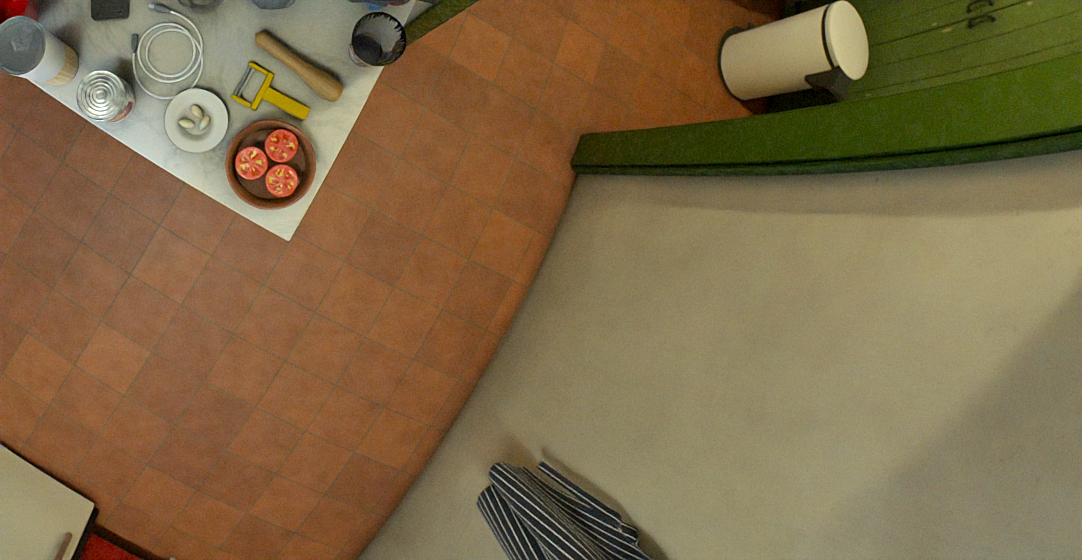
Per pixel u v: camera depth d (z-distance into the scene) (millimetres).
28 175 1674
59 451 1397
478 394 1429
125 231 1630
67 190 1663
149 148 865
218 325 1546
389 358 1511
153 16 929
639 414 825
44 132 1716
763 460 480
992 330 217
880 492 244
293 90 895
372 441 1423
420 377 1488
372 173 1689
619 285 1167
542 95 1760
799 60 1360
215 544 1301
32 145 1703
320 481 1380
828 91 1262
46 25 922
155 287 1579
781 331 621
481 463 1176
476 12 1846
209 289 1580
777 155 823
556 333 1289
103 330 1533
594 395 992
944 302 324
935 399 253
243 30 923
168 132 857
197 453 1412
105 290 1572
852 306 499
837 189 657
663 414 765
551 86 1769
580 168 1626
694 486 571
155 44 915
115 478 1374
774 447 478
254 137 865
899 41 1116
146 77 898
